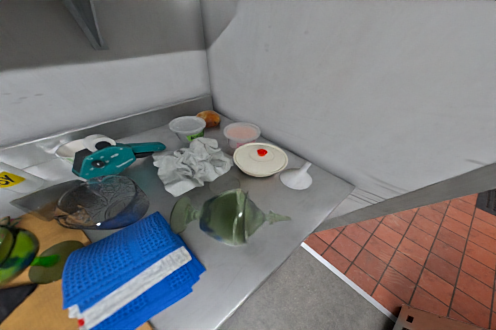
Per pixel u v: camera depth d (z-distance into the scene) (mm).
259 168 411
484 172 268
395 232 1173
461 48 211
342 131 395
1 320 243
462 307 886
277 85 440
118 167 431
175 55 506
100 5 347
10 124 399
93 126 492
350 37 278
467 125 249
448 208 1328
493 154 249
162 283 266
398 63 258
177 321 253
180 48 499
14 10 293
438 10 205
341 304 880
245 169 409
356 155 409
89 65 406
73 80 408
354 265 1015
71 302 228
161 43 461
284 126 519
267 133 602
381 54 265
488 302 905
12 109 382
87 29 358
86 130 488
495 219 1270
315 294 908
